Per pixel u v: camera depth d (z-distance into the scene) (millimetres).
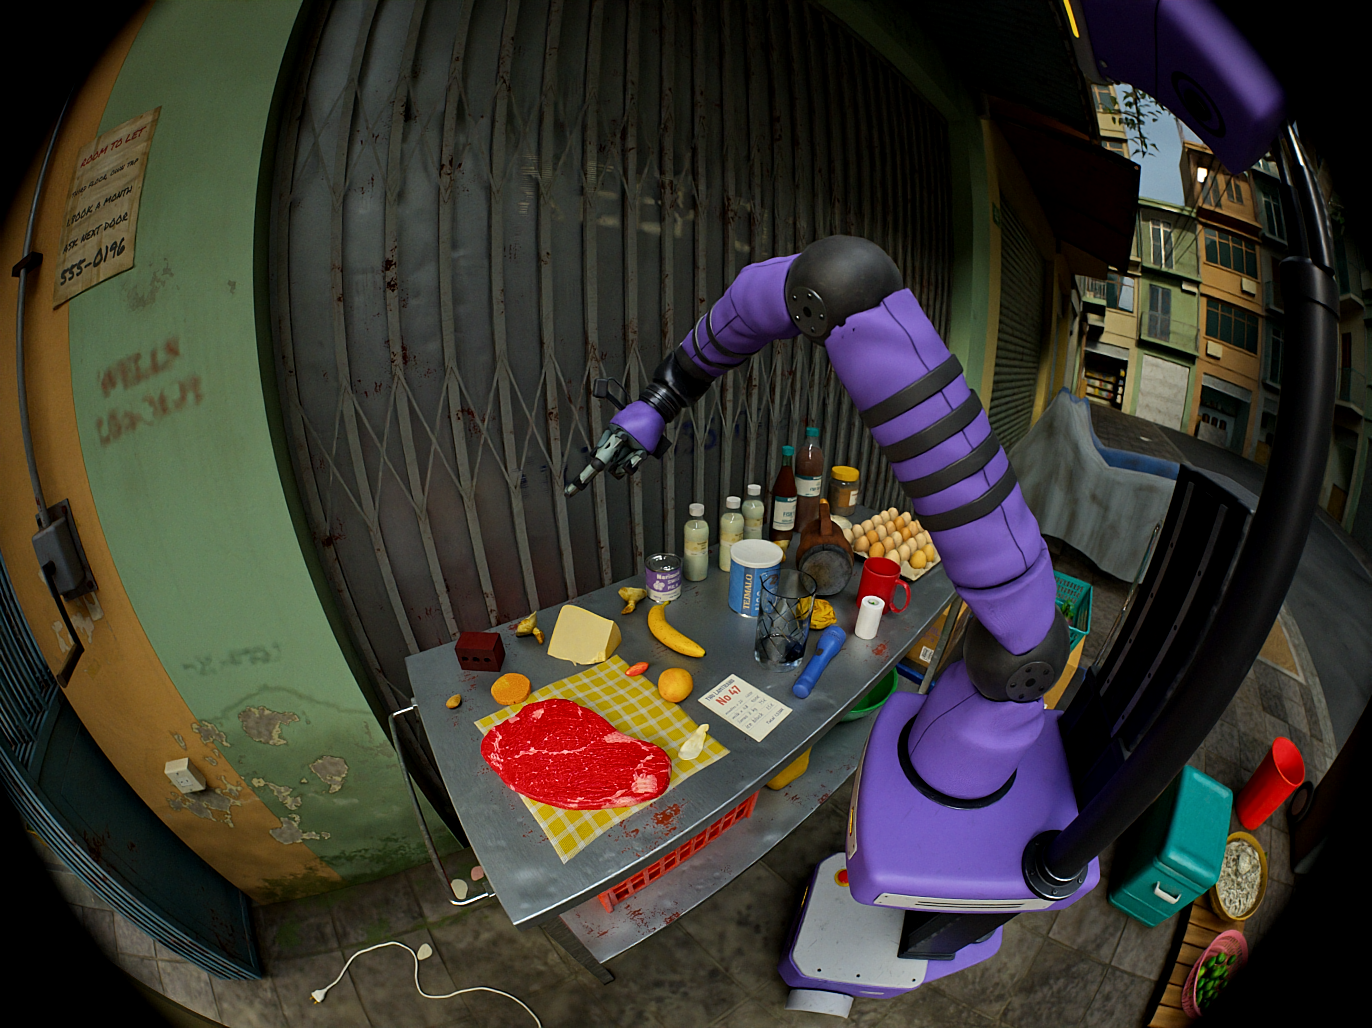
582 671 738
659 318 1054
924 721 406
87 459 255
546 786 500
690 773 546
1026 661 300
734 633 838
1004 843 289
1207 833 334
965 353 2146
